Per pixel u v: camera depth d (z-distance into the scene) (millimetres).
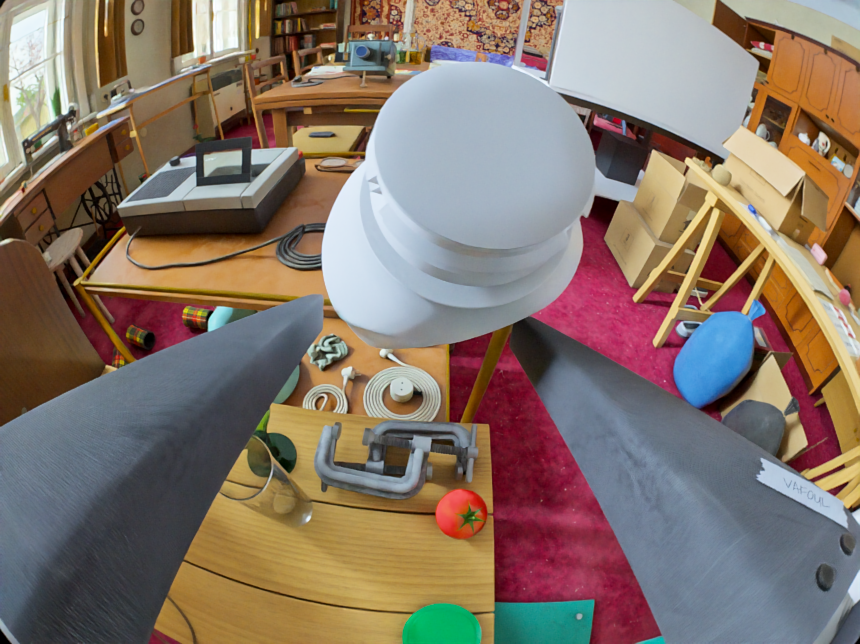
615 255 1745
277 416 419
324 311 359
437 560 320
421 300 74
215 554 277
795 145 1135
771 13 814
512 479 914
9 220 491
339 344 915
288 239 433
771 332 1524
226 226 422
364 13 3090
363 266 78
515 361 1209
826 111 688
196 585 241
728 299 1678
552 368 75
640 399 53
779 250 596
